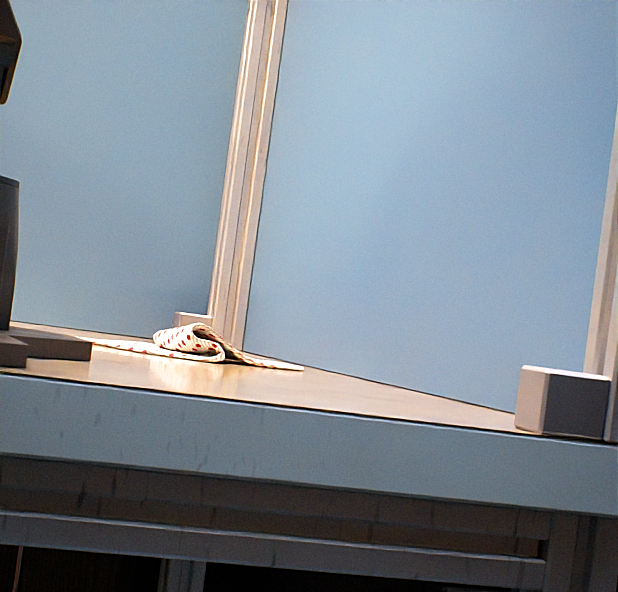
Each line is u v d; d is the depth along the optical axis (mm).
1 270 595
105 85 1346
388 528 629
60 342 721
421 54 1007
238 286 1355
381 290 1022
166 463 584
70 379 578
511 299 819
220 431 590
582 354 732
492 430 624
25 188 1328
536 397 636
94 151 1345
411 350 953
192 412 587
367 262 1058
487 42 899
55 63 1333
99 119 1345
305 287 1194
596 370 656
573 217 761
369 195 1072
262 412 595
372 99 1094
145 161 1358
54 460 574
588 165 752
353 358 1060
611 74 741
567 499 633
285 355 1223
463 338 876
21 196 1328
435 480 616
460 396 869
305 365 1168
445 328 904
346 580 1513
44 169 1333
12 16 769
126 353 923
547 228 788
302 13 1310
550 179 792
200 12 1368
